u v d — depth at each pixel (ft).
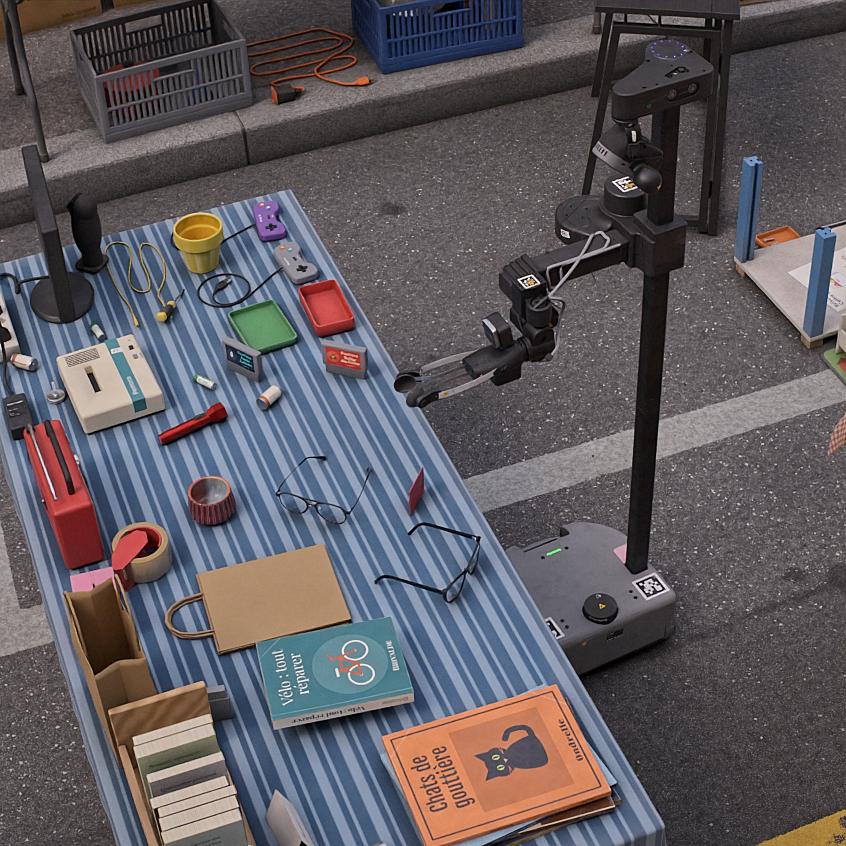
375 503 9.576
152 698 7.937
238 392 10.357
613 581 11.623
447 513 9.492
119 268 11.395
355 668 8.387
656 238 9.645
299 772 8.185
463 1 17.754
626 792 8.007
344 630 8.580
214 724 8.430
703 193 15.215
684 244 9.784
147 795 7.652
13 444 10.089
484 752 8.066
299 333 10.768
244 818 7.940
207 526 9.495
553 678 8.562
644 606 11.450
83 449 10.027
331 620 8.875
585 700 8.446
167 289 11.186
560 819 7.828
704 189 15.184
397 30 16.912
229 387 10.397
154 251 11.524
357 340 10.687
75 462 9.271
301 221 11.710
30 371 10.607
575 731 8.135
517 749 8.070
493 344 9.464
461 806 7.834
